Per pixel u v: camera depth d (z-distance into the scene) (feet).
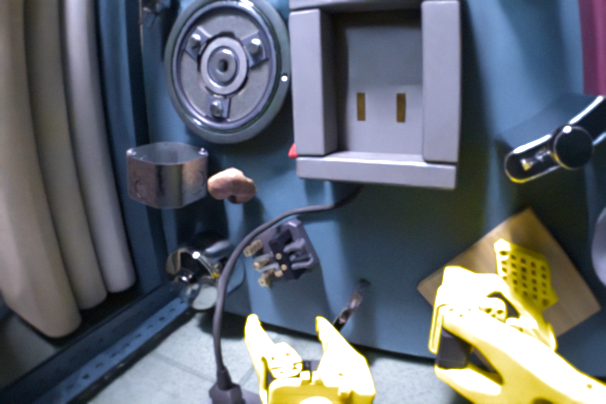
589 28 0.739
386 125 1.027
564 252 1.012
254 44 1.145
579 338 1.068
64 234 1.417
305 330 1.550
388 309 1.353
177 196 1.290
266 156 1.369
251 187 1.367
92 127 1.482
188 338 1.630
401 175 0.937
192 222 1.631
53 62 1.258
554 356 0.598
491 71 0.974
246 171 1.426
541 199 1.017
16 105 1.107
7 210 1.170
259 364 0.743
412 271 1.268
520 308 0.916
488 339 0.681
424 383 1.303
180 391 1.294
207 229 1.604
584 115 0.624
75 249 1.460
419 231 1.215
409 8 0.885
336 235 1.349
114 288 1.682
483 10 0.927
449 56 0.800
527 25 0.888
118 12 1.386
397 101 0.992
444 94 0.832
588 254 0.991
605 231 0.941
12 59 1.054
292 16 0.922
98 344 1.363
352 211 1.294
